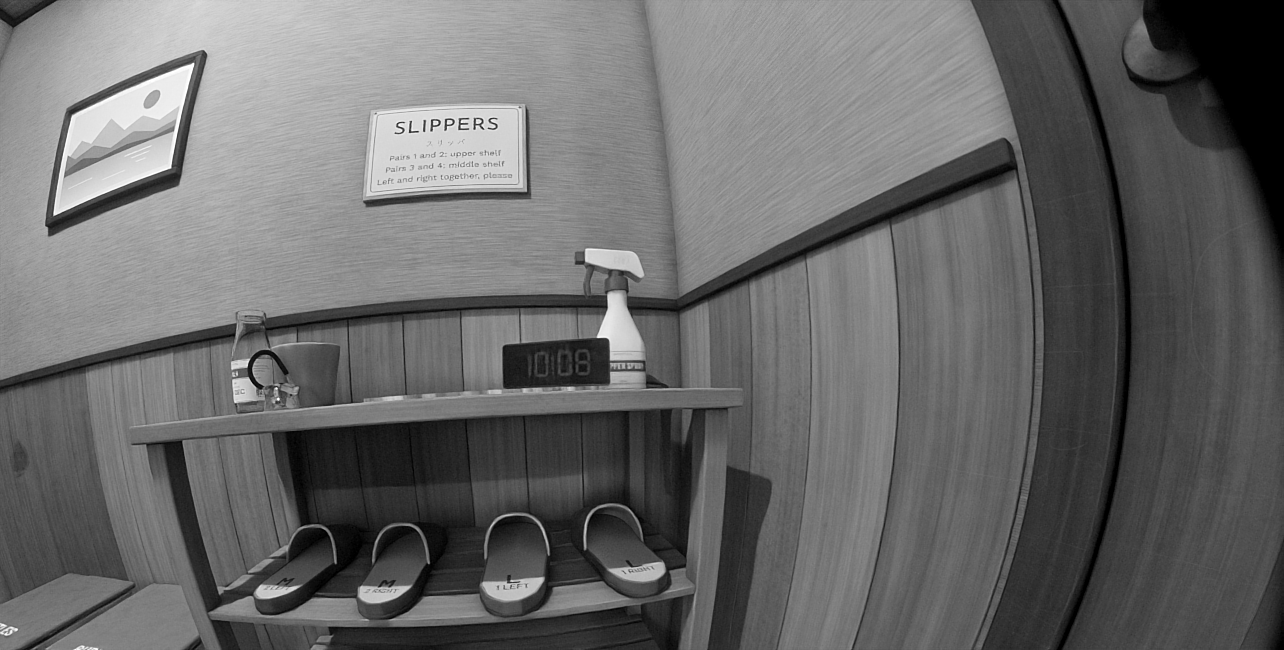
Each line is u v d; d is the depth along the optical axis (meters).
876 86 0.184
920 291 0.204
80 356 0.438
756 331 0.428
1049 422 0.122
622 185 0.596
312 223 0.514
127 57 0.319
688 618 0.418
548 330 0.611
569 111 0.555
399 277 0.561
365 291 0.554
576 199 0.588
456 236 0.566
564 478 0.655
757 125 0.346
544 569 0.430
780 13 0.241
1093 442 0.097
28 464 0.420
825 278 0.302
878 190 0.222
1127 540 0.085
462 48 0.495
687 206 0.562
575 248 0.603
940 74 0.130
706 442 0.372
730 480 0.518
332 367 0.463
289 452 0.537
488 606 0.366
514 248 0.586
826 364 0.319
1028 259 0.120
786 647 0.380
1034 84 0.076
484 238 0.574
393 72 0.483
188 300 0.486
